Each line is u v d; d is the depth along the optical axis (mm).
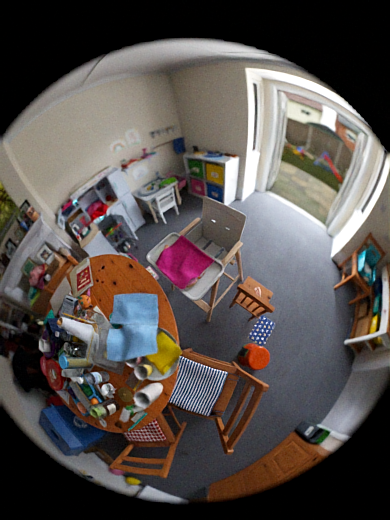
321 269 1400
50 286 869
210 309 1162
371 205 485
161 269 810
